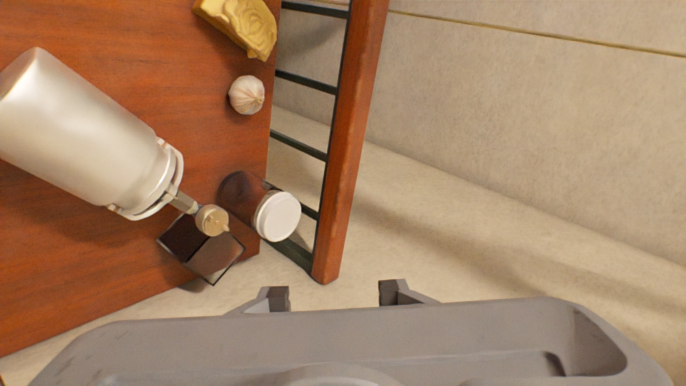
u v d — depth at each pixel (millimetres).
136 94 477
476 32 1249
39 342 502
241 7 493
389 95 1512
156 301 607
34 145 313
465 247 931
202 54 522
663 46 963
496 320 143
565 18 1084
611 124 1066
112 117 353
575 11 1065
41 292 479
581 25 1063
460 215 1096
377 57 568
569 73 1106
